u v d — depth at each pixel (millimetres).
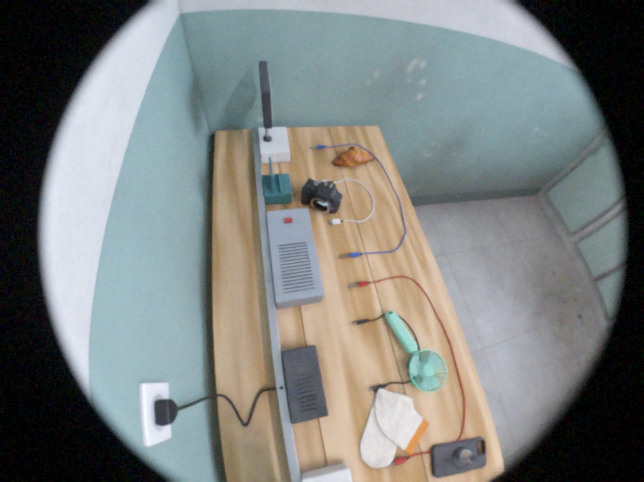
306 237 691
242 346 602
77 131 230
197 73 755
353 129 1043
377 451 529
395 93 984
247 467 481
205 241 759
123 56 322
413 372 601
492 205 1936
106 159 293
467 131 1252
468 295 1531
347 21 718
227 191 808
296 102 935
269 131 896
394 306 707
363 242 791
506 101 1112
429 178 1558
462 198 1863
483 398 616
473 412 596
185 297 533
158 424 300
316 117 1013
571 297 1638
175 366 425
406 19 739
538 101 1137
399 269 764
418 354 618
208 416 539
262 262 712
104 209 284
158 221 442
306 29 717
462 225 1790
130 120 359
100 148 279
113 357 258
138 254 357
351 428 550
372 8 696
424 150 1321
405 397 587
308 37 740
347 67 853
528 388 1296
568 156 1644
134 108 372
